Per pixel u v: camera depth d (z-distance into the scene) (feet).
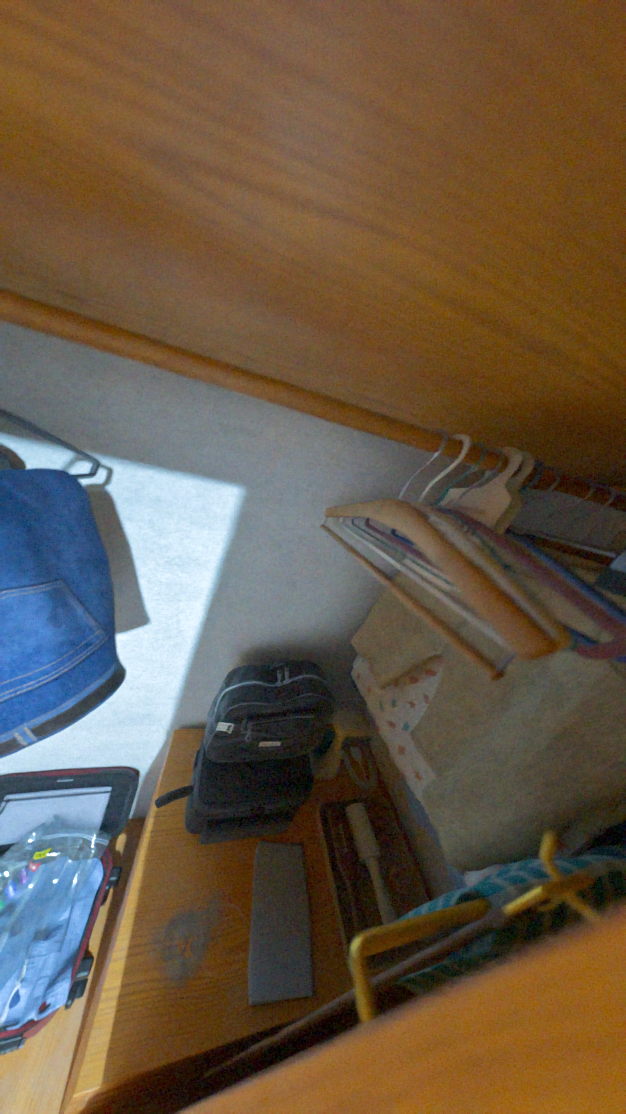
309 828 2.177
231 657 2.490
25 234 0.584
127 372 1.430
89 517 1.179
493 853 1.022
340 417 0.843
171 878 1.764
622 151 0.247
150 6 0.230
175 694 2.572
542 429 0.990
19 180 0.445
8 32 0.268
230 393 1.558
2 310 0.608
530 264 0.375
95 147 0.360
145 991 1.388
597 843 0.978
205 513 1.845
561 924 0.692
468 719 1.343
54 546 0.986
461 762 1.214
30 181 0.441
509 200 0.306
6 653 0.849
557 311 0.444
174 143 0.332
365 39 0.220
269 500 1.886
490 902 0.692
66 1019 2.204
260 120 0.289
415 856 2.180
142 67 0.270
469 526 0.922
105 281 0.698
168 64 0.263
